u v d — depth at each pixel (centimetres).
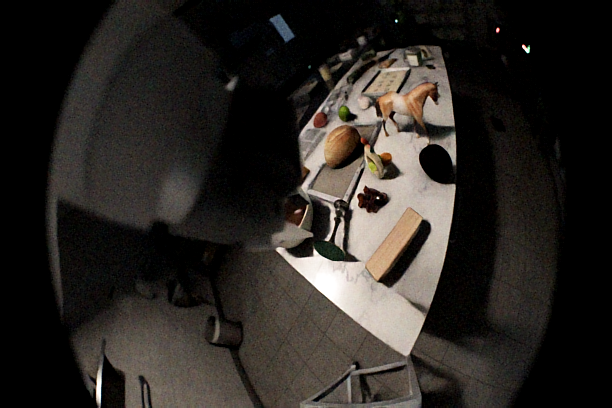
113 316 34.8
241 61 229.1
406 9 98.9
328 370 88.2
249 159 5.2
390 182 34.9
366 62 85.0
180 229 5.9
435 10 106.5
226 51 183.3
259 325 144.4
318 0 266.0
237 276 207.5
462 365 34.4
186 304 135.7
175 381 52.6
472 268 58.2
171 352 72.0
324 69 100.3
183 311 127.3
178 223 5.5
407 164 33.7
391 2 101.0
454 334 49.7
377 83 60.3
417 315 19.3
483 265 51.9
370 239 32.0
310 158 61.2
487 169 66.4
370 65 77.5
